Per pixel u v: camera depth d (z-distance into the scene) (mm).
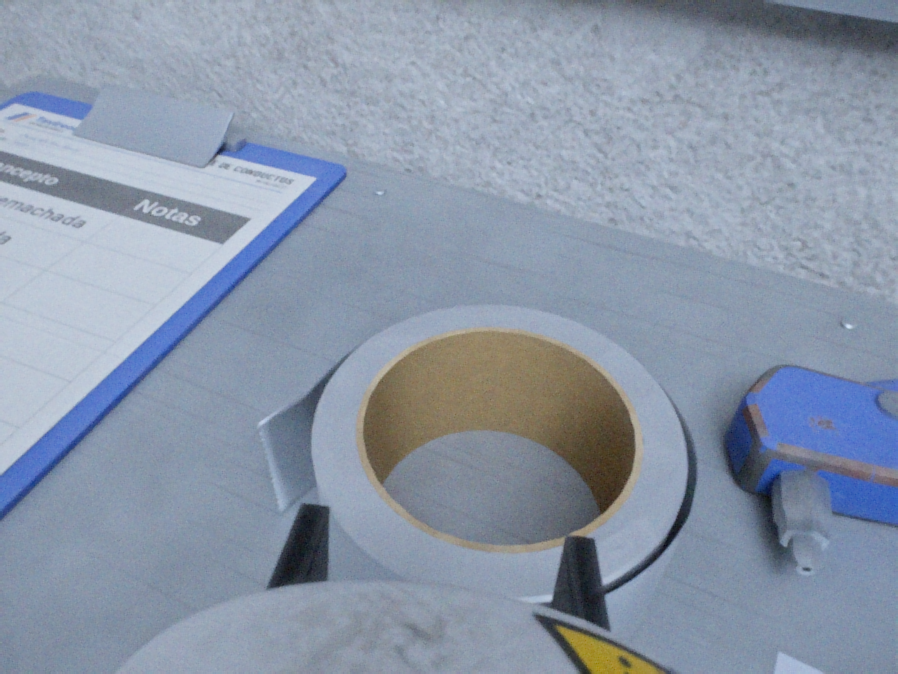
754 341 296
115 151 388
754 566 220
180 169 376
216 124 387
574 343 219
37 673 190
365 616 66
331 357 282
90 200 352
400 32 344
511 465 246
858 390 241
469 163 374
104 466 240
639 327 301
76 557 215
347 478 180
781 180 310
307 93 391
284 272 321
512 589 159
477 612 68
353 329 294
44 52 462
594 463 231
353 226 350
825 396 239
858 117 281
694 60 294
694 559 221
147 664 68
